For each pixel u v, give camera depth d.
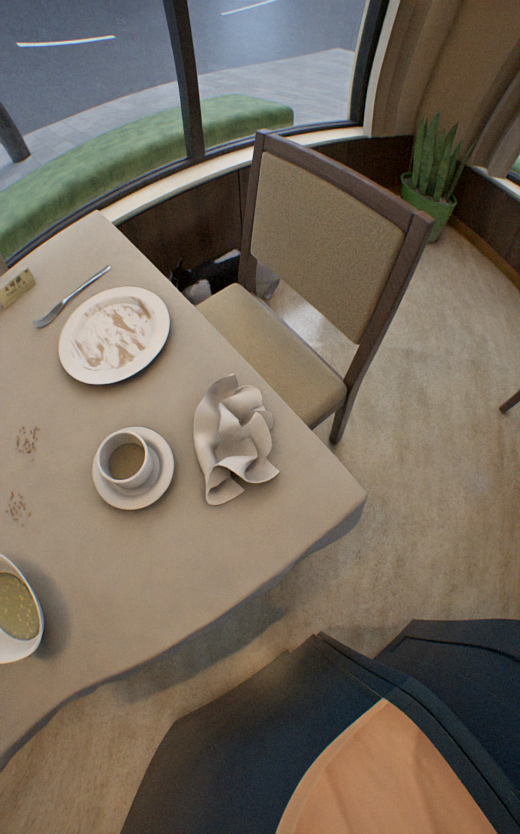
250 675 1.025
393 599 1.120
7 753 0.397
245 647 1.073
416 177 1.488
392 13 0.909
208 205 1.292
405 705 0.288
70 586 0.475
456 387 1.442
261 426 0.539
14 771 0.863
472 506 1.237
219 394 0.594
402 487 1.284
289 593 1.150
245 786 0.319
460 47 1.176
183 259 1.431
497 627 0.483
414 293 1.648
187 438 0.569
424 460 1.321
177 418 0.583
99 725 0.898
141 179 1.137
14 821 0.833
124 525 0.516
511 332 1.567
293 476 0.542
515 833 0.257
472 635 0.545
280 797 0.268
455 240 1.842
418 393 1.433
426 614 1.082
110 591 0.475
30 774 0.858
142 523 0.517
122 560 0.495
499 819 0.258
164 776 0.527
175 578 0.485
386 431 1.372
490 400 1.414
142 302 0.661
